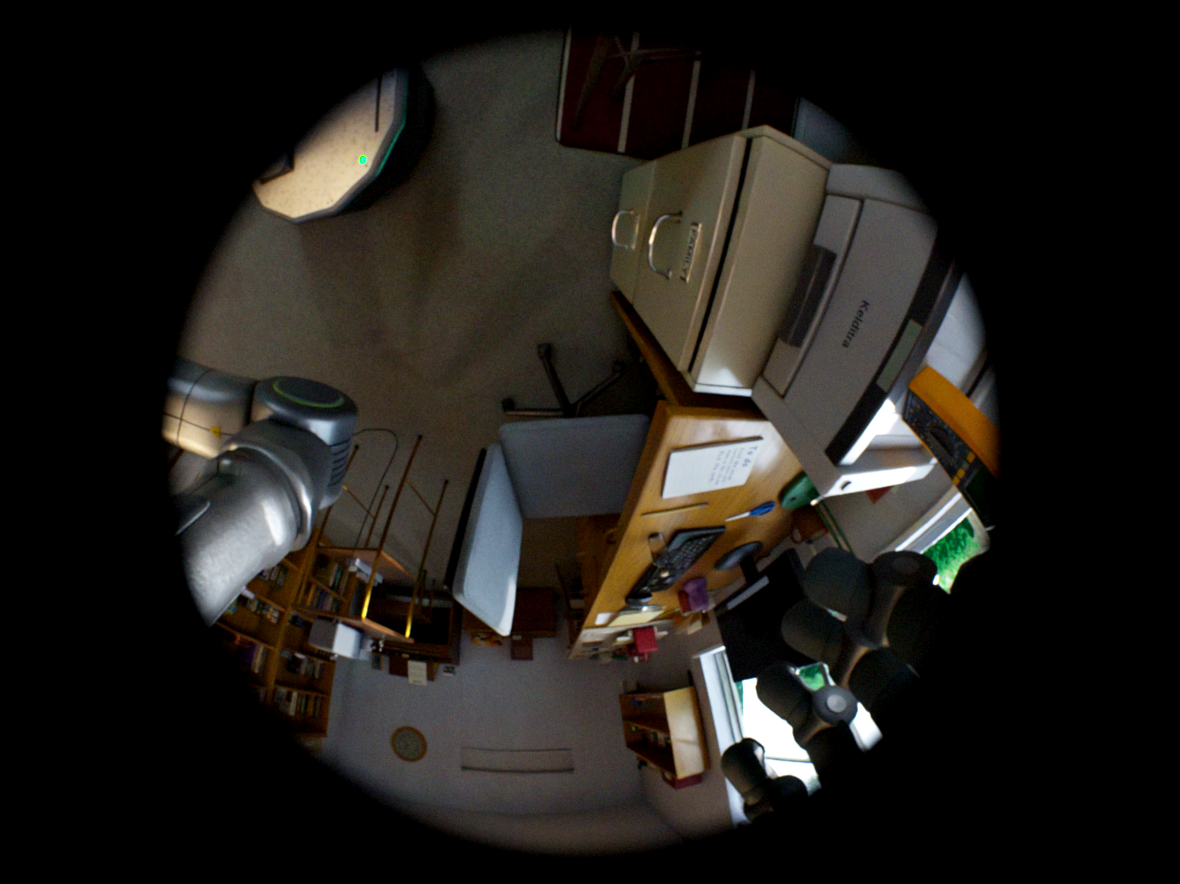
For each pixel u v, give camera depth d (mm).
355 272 792
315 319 867
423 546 2140
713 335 368
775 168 210
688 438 457
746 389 436
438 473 1554
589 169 687
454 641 2480
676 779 910
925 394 194
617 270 791
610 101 524
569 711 2277
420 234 760
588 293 984
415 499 1703
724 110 519
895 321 176
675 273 421
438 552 2219
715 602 1247
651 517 613
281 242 618
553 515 1094
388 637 895
